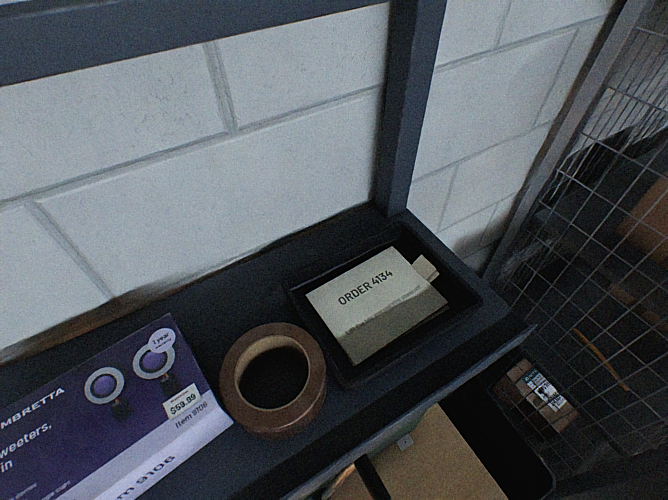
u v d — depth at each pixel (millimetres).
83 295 446
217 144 406
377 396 411
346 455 363
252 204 491
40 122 307
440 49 484
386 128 497
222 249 517
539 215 954
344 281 502
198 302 496
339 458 361
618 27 619
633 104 952
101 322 489
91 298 455
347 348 438
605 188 1019
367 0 338
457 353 443
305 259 542
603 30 655
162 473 356
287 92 409
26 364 442
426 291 488
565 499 1478
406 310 470
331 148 499
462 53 510
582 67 700
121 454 325
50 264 396
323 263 502
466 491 773
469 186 778
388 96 465
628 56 767
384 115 489
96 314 476
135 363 380
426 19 380
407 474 795
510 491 1378
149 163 380
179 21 272
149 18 262
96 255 419
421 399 408
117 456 324
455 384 421
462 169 717
